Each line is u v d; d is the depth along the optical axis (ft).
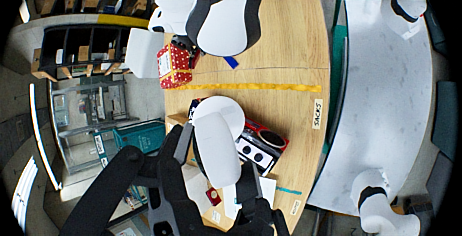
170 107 2.530
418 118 0.555
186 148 0.262
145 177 0.177
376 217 0.509
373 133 1.049
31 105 2.722
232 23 0.415
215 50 0.557
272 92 1.432
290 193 1.480
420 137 0.524
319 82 1.136
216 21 0.409
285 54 1.269
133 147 0.177
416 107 0.573
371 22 0.781
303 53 1.164
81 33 3.134
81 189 5.887
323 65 1.078
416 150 0.569
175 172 0.203
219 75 1.776
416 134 0.584
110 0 6.594
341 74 2.513
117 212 15.138
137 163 0.166
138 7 4.598
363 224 0.623
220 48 0.538
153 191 0.208
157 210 0.166
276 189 1.585
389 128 0.897
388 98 0.873
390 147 0.890
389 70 0.799
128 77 11.035
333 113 2.854
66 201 4.117
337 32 2.352
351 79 1.144
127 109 12.364
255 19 0.410
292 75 1.277
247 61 1.523
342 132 1.301
